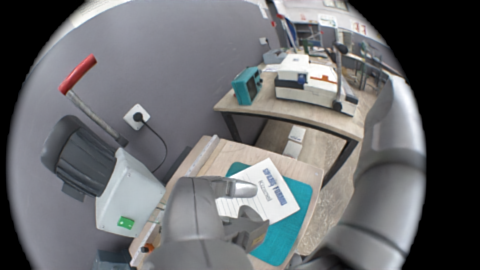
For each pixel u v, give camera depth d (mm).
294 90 345
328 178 493
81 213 252
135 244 330
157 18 185
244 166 320
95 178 141
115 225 149
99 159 145
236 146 371
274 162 290
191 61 428
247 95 443
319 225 709
